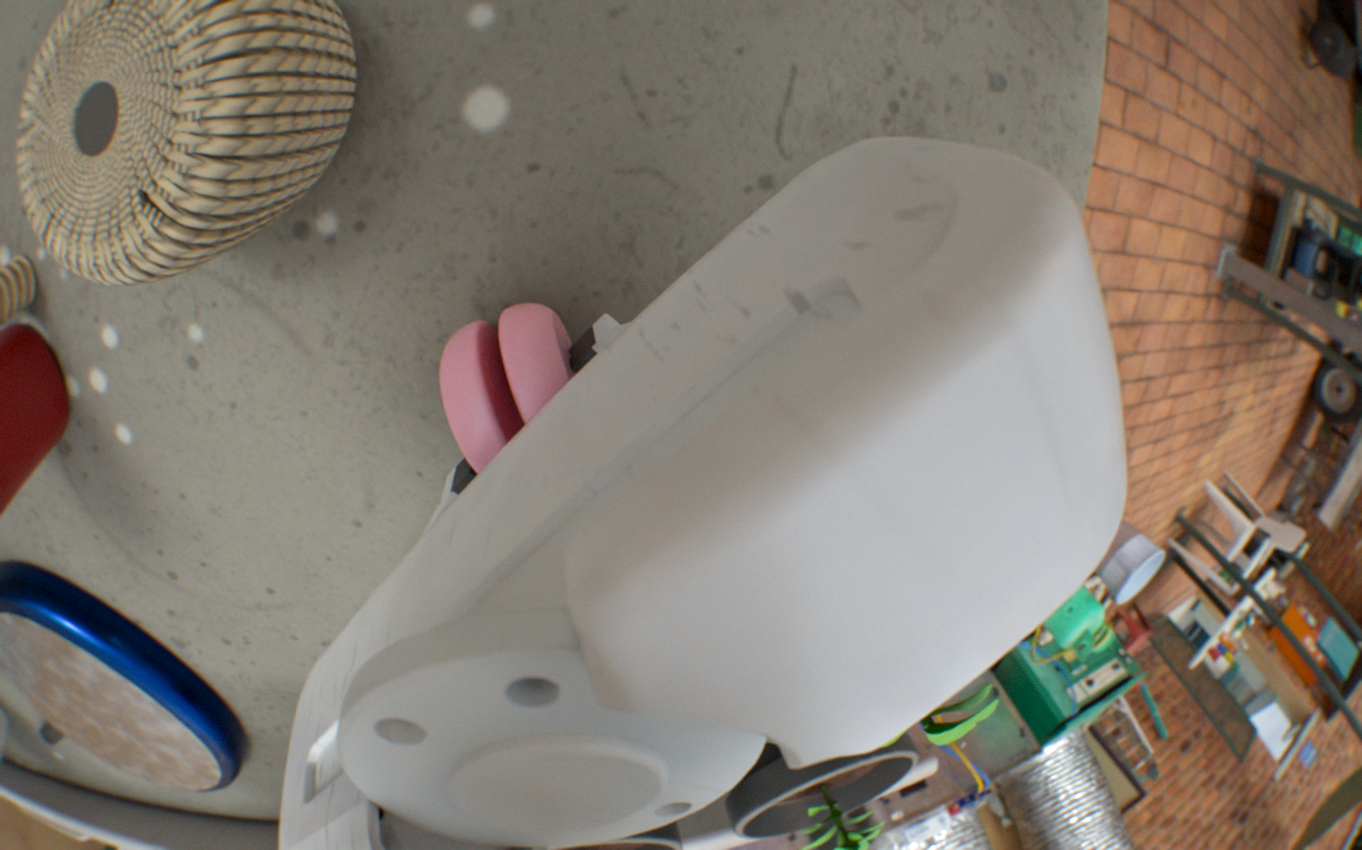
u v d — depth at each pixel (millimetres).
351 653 101
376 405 158
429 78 110
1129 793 2394
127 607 163
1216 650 2300
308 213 119
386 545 190
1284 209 1101
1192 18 803
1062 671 2339
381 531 186
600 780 63
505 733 56
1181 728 2933
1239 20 797
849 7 125
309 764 88
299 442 156
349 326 141
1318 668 1431
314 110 78
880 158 66
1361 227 1119
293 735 103
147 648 170
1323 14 686
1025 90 151
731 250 87
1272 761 2350
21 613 111
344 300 137
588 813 68
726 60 129
